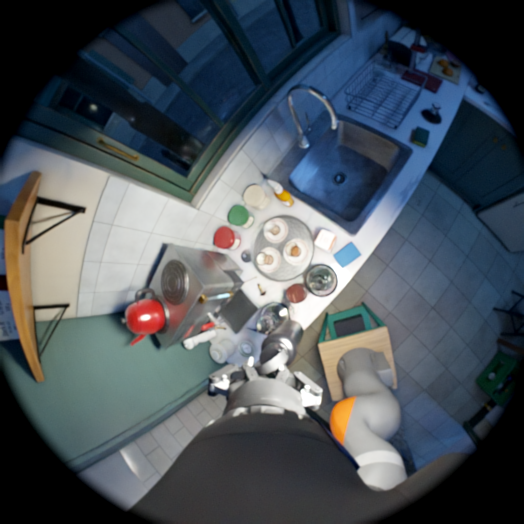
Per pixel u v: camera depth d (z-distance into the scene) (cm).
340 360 74.9
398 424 31.0
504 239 72.1
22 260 14.1
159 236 58.6
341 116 65.2
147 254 59.1
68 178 24.5
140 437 53.2
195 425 78.2
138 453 45.6
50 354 28.8
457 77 33.2
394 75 51.5
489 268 85.1
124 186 37.4
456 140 64.0
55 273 32.5
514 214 52.1
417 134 48.3
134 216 45.7
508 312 63.3
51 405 19.5
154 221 52.9
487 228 86.3
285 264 74.4
